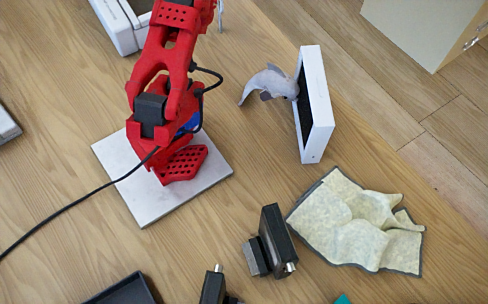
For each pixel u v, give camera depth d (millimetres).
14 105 743
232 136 730
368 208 670
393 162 717
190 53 524
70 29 810
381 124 1611
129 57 790
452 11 1483
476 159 1561
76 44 797
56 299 621
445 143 1584
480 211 1484
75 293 624
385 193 695
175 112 495
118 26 731
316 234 660
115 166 693
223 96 762
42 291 625
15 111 739
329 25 1793
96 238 655
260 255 628
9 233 657
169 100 496
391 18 1699
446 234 671
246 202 683
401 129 1604
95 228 661
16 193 682
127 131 510
